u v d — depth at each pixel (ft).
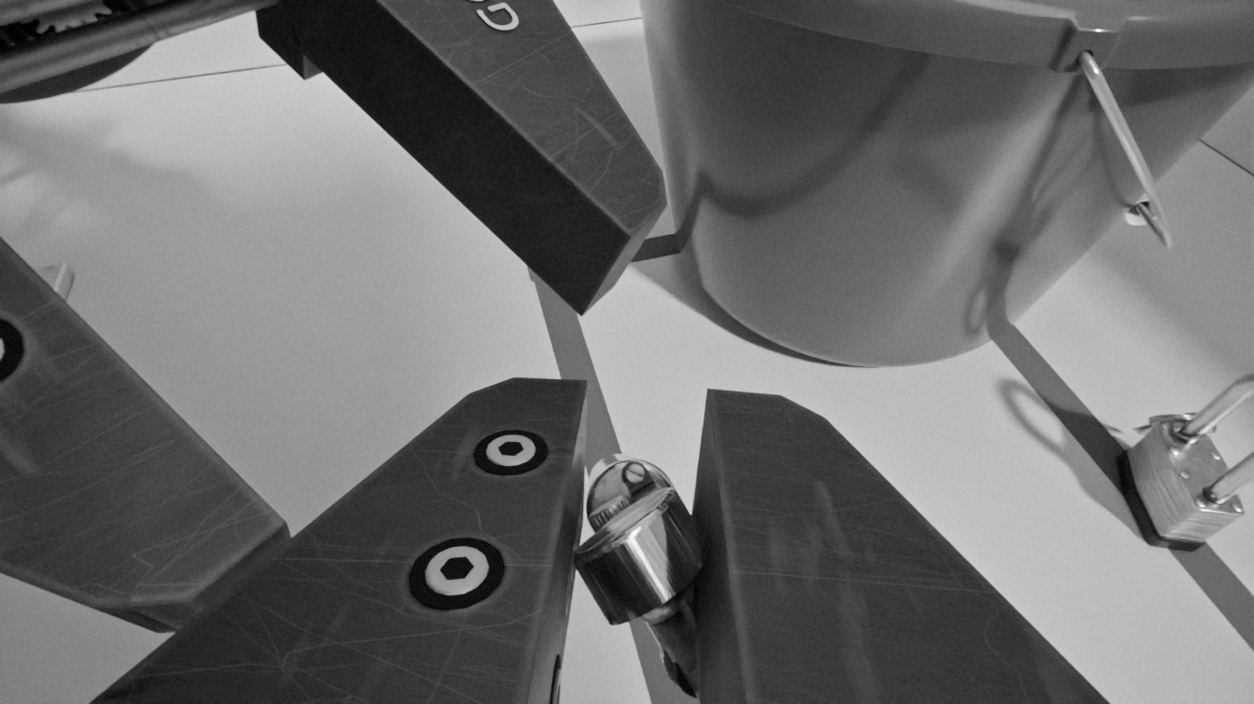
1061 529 1.132
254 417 1.285
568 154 0.334
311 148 1.885
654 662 0.994
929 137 0.825
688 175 1.180
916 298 1.091
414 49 0.338
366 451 1.235
